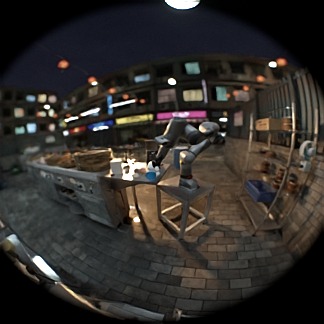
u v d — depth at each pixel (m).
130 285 0.470
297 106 0.571
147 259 0.756
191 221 1.261
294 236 0.431
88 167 1.029
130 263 0.702
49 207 1.417
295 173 0.670
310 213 0.363
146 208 1.609
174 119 0.534
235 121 2.563
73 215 1.331
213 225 1.125
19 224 0.807
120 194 1.239
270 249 0.534
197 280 0.484
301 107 0.535
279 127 0.769
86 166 1.021
